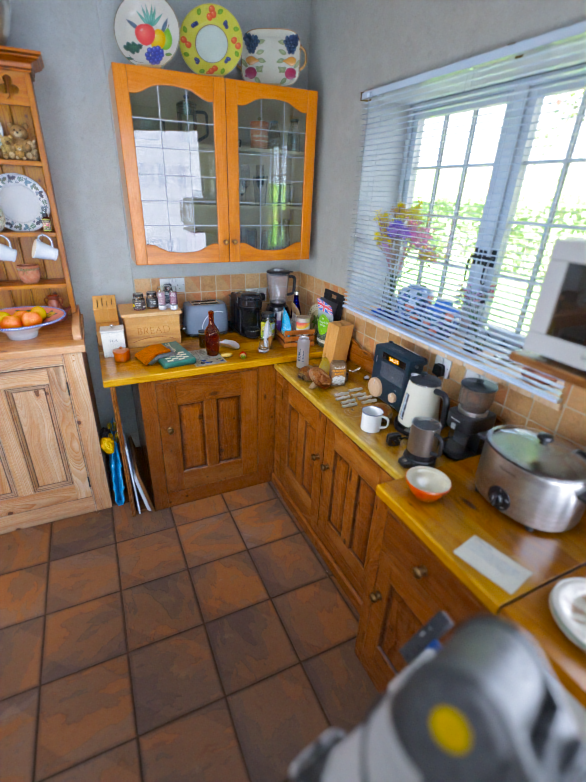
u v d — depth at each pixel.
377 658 1.501
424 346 1.812
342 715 1.467
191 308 2.424
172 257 2.203
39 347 1.889
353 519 1.779
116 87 1.814
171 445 2.230
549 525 1.093
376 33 1.808
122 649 1.653
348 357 2.340
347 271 2.302
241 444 2.426
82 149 2.101
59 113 2.006
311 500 2.144
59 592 1.876
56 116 2.006
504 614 0.905
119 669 1.584
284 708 1.481
